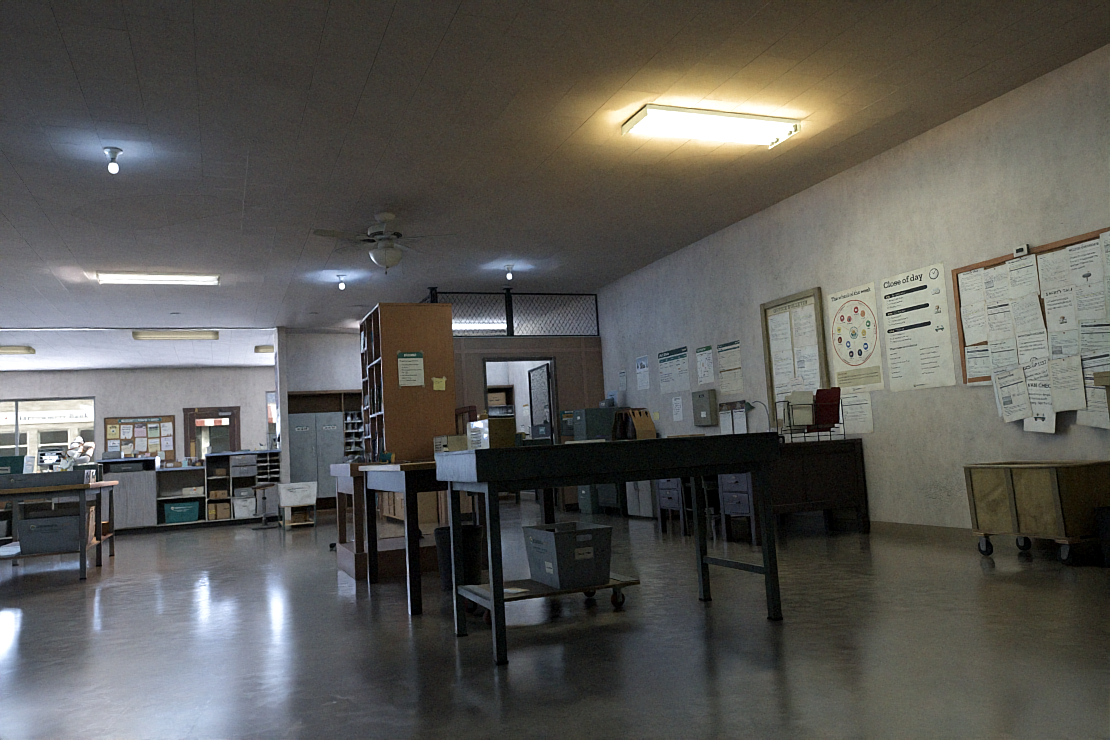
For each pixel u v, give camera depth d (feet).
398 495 36.174
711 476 25.033
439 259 30.625
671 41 15.102
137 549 31.461
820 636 11.426
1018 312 18.274
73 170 19.695
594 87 16.807
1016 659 9.836
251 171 20.393
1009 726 7.701
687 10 14.061
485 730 8.394
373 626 13.972
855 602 13.549
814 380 24.460
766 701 8.774
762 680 9.531
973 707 8.258
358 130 18.258
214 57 14.700
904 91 18.032
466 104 17.237
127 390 56.591
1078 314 17.032
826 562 17.868
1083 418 16.839
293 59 14.917
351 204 23.460
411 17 13.737
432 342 20.529
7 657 13.538
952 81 17.701
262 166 20.102
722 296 28.882
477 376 35.709
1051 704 8.237
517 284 36.083
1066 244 17.233
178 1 12.916
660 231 28.561
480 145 19.567
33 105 16.211
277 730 8.837
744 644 11.222
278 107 16.860
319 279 32.755
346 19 13.688
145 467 41.863
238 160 19.626
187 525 40.846
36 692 11.163
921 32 15.421
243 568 23.267
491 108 17.520
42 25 13.407
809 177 23.610
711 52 15.629
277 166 20.159
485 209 24.705
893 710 8.287
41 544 23.483
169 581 21.547
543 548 14.382
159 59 14.672
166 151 18.843
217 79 15.525
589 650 11.395
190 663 12.189
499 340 36.251
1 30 13.499
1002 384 18.596
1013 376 18.347
